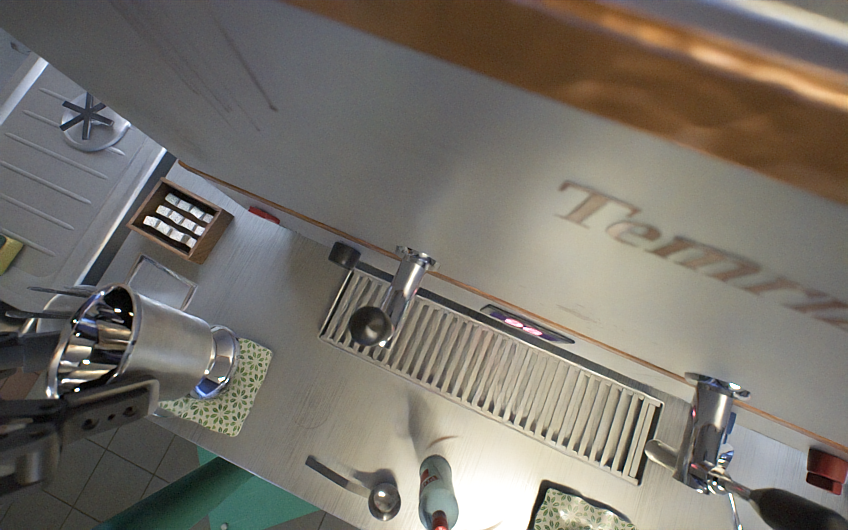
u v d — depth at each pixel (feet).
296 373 1.603
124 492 4.180
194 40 0.387
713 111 0.201
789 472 1.489
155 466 4.235
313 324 1.649
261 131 0.563
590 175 0.318
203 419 1.535
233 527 4.049
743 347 0.561
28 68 1.963
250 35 0.336
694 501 1.471
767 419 1.025
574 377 1.573
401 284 0.901
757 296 0.394
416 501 1.485
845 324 0.368
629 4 0.178
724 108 0.197
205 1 0.316
